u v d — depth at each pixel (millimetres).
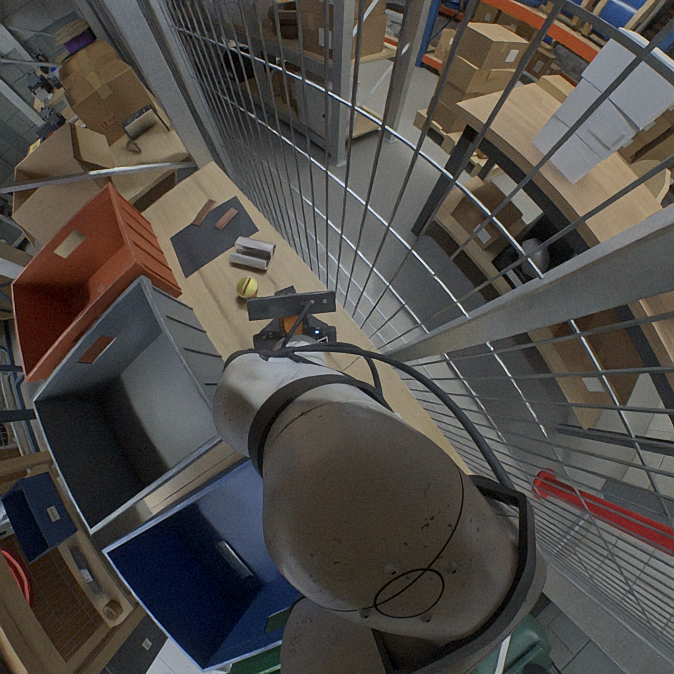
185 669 791
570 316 148
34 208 441
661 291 76
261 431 119
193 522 455
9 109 1079
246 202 624
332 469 61
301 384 138
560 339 183
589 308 128
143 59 296
